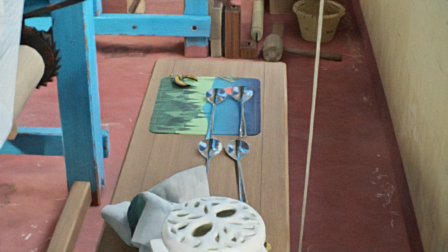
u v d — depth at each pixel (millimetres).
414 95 1969
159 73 1508
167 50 3007
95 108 2006
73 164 2047
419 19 1917
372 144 2400
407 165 2038
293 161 2313
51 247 1816
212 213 816
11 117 1566
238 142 1266
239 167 1203
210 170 1209
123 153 2347
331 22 3036
